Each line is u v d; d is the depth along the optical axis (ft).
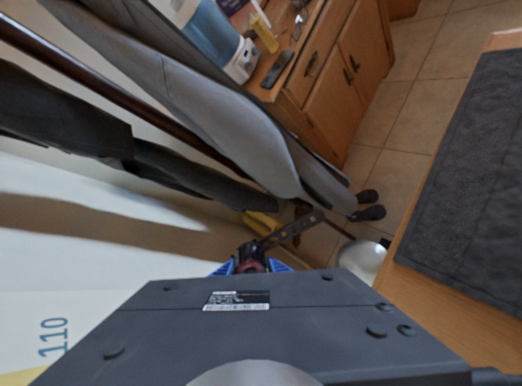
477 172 0.654
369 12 3.117
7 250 0.965
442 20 3.872
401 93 3.894
